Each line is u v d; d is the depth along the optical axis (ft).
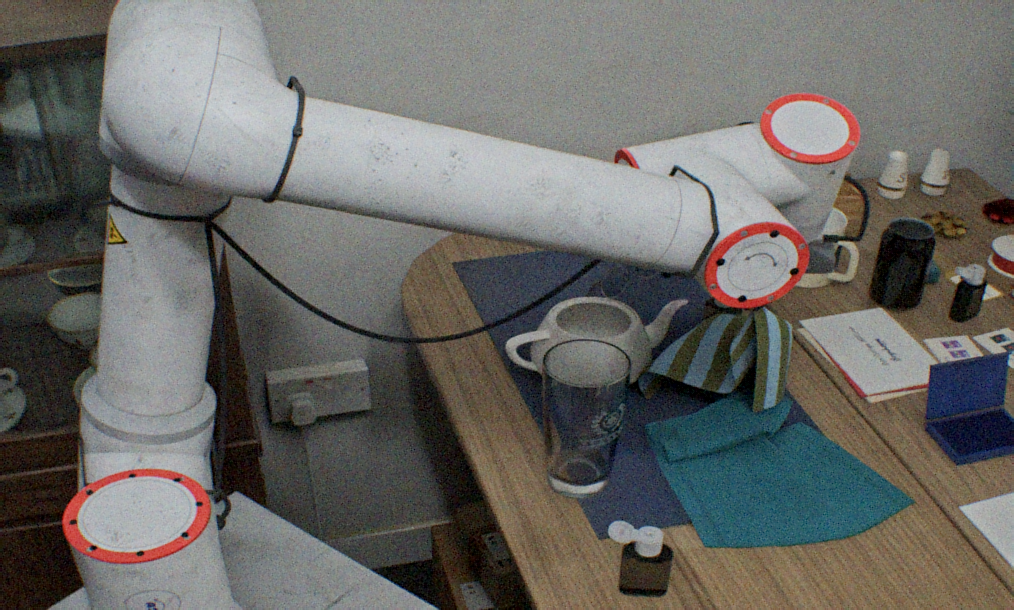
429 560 6.941
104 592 3.067
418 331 4.772
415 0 4.904
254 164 2.451
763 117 3.208
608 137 5.562
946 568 3.663
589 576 3.655
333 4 4.822
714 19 5.316
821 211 3.375
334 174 2.507
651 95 5.481
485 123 5.351
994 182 6.363
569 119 5.449
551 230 2.726
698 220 2.830
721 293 2.925
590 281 5.075
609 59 5.310
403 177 2.556
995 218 5.576
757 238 2.846
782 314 4.893
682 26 5.298
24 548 4.662
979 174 6.299
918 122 5.973
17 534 4.608
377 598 3.769
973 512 3.872
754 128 3.229
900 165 5.678
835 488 3.968
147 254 3.011
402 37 4.993
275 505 6.435
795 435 4.207
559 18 5.124
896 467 4.082
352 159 2.507
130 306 3.109
